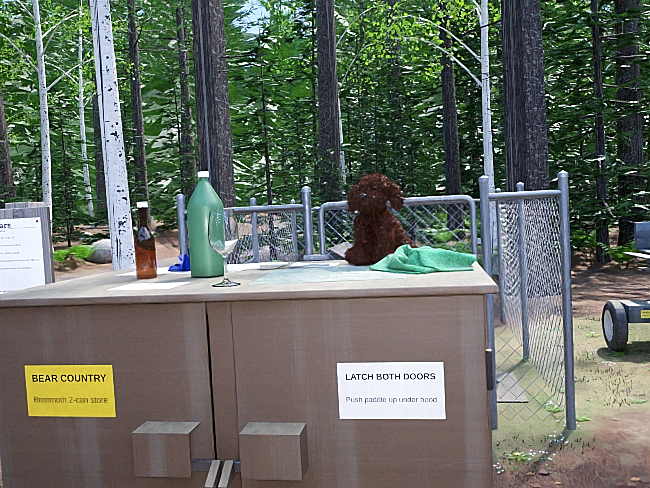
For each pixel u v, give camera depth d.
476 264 1.708
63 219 19.516
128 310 1.449
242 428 1.417
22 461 1.521
